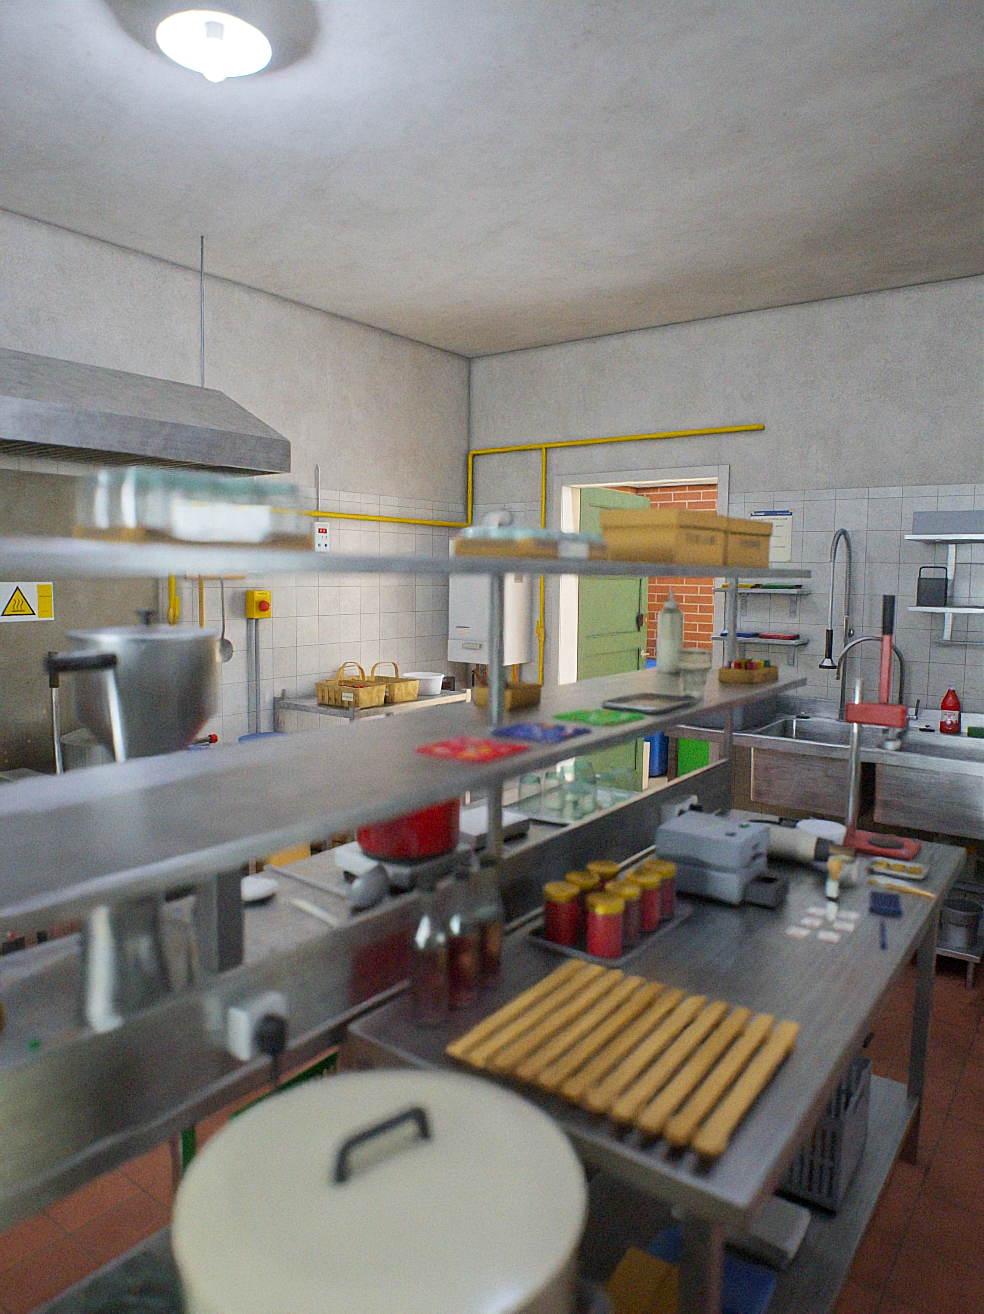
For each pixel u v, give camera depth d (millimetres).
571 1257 776
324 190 2960
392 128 2533
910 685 3955
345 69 2225
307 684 4440
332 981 1296
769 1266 1690
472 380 5335
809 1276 1663
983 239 3273
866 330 3965
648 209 3090
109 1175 2206
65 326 3320
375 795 1084
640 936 1665
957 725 3774
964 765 3217
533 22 2021
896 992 3259
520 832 2314
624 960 1525
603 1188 1919
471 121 2489
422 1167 810
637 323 4524
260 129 2538
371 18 2010
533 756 1327
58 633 3376
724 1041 1246
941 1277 1892
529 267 3709
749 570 2006
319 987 1275
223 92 2333
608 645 5604
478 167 2781
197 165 2768
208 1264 707
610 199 3011
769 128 2496
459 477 5326
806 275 3740
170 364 3698
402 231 3323
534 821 2450
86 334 3390
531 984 1471
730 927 1717
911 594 3927
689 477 4522
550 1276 710
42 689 3338
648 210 3098
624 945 1624
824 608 4165
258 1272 692
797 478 4202
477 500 5373
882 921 1723
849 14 1958
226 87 2308
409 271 3774
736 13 1969
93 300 3402
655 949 1614
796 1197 1887
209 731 3978
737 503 4388
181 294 3716
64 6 1949
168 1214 2074
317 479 4410
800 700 4248
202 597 3832
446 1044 1277
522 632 5116
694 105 2380
